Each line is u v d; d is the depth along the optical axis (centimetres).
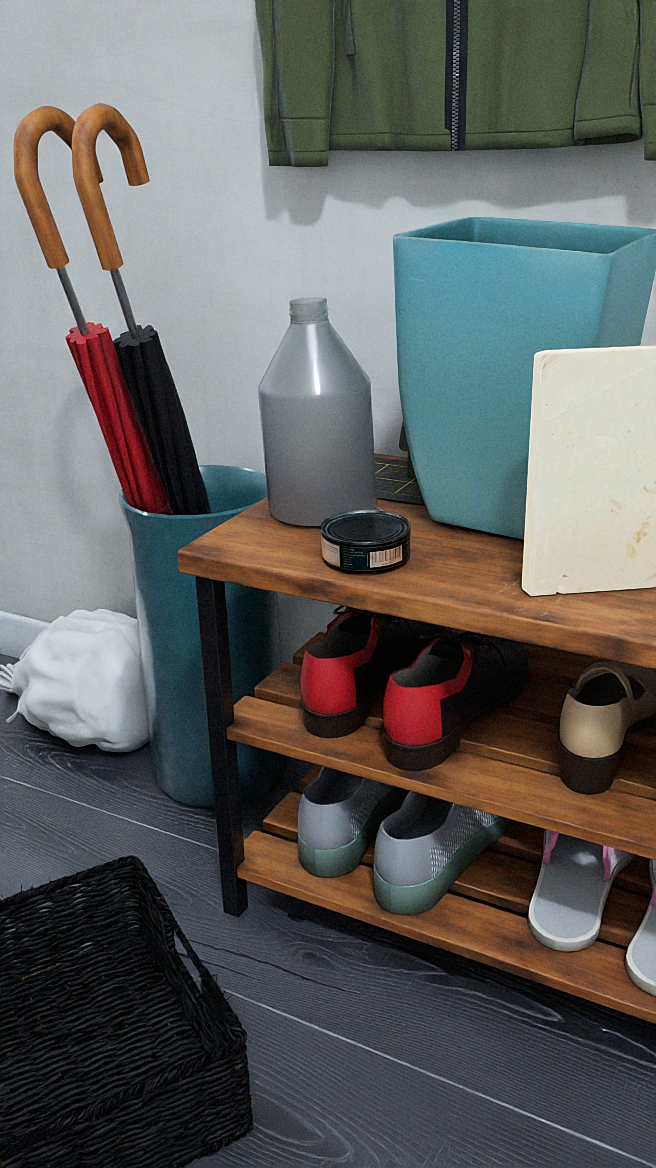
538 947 106.1
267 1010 108.6
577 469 86.4
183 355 142.1
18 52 136.7
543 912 108.7
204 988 98.3
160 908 106.6
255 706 115.1
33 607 176.1
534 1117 96.3
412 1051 103.3
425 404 98.9
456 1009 108.0
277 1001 109.7
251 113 124.4
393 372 128.1
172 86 128.0
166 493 123.8
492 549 100.8
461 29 104.9
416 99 109.0
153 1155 90.3
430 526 106.9
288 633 151.5
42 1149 83.8
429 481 103.4
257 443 141.7
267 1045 104.5
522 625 87.6
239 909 120.9
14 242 148.8
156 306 141.2
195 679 132.1
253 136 125.3
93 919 114.7
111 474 156.5
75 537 165.1
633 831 93.4
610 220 109.7
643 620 86.0
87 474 158.8
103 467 156.7
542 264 87.7
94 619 154.3
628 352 82.8
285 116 116.5
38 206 103.1
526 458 96.5
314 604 147.3
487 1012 107.5
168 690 134.2
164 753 139.3
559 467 86.1
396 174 118.7
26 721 162.5
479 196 115.2
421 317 95.2
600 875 113.7
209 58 124.3
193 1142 91.9
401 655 118.9
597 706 94.4
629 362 83.1
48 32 133.5
